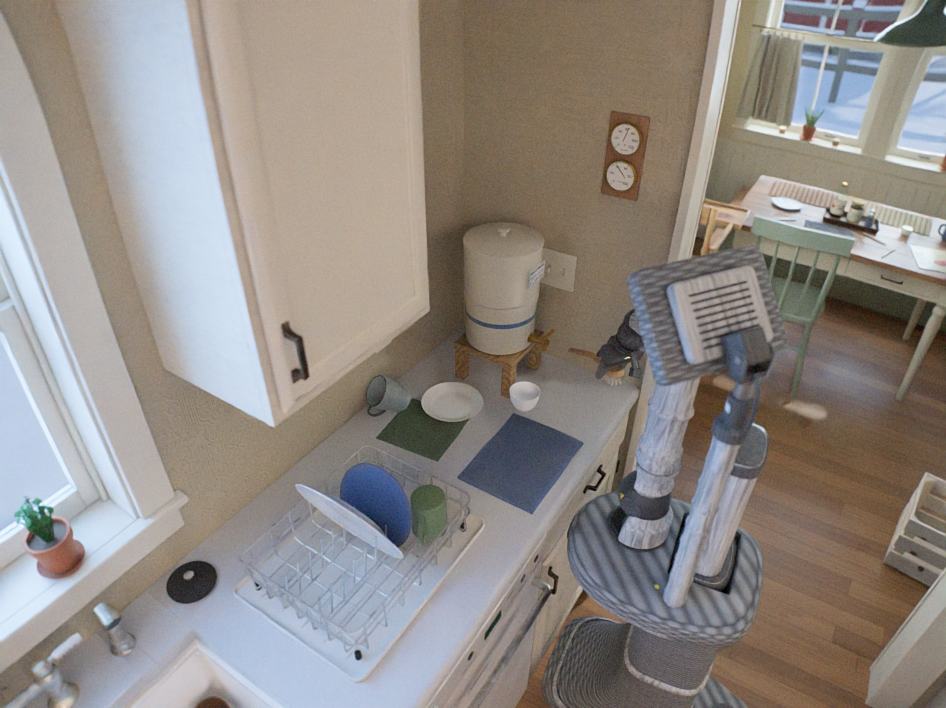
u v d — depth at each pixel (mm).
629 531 1412
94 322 1043
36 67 847
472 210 1938
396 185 1124
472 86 1730
